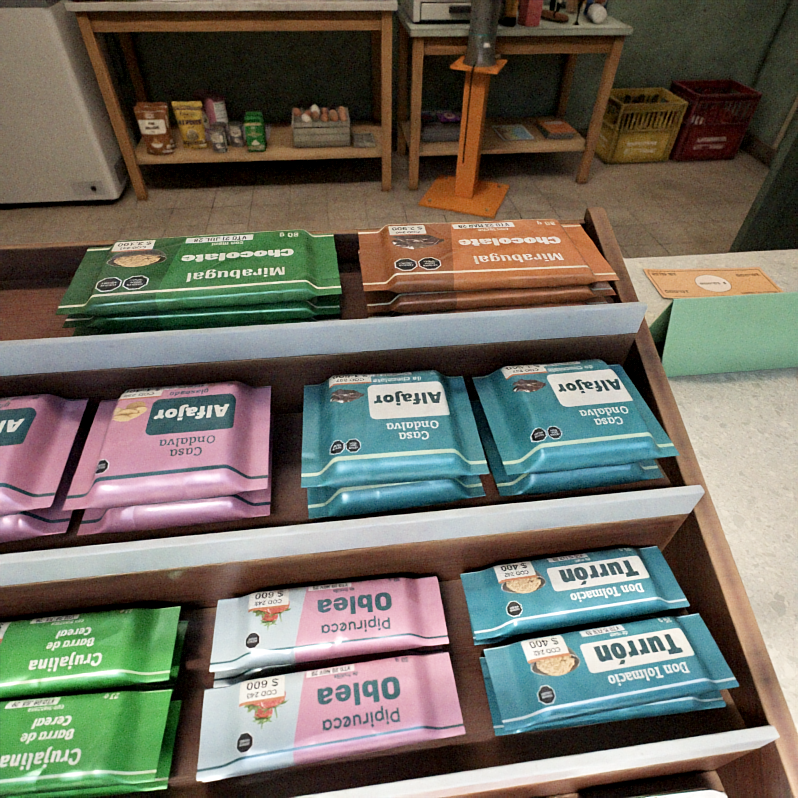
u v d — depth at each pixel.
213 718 0.231
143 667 0.244
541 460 0.260
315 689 0.232
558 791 0.262
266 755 0.216
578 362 0.306
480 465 0.266
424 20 2.504
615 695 0.233
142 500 0.246
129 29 2.329
